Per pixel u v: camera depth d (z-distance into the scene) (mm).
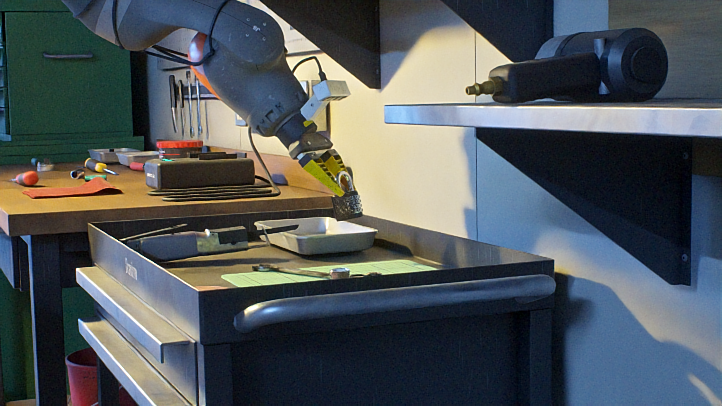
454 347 1395
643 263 1186
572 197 1143
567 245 1452
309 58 1697
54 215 1920
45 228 1915
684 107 736
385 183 1978
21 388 3523
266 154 2511
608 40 1011
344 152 2149
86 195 2215
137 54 3875
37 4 3493
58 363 1982
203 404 1254
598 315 1395
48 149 3495
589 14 1377
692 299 1227
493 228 1630
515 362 1432
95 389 2775
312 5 1922
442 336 1387
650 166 1178
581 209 1149
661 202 1188
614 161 1160
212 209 2029
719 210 1178
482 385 1416
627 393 1348
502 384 1427
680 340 1250
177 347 1348
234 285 1553
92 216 1945
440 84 1760
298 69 2363
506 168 1585
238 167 2348
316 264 1730
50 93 3532
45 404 1979
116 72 3607
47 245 1958
